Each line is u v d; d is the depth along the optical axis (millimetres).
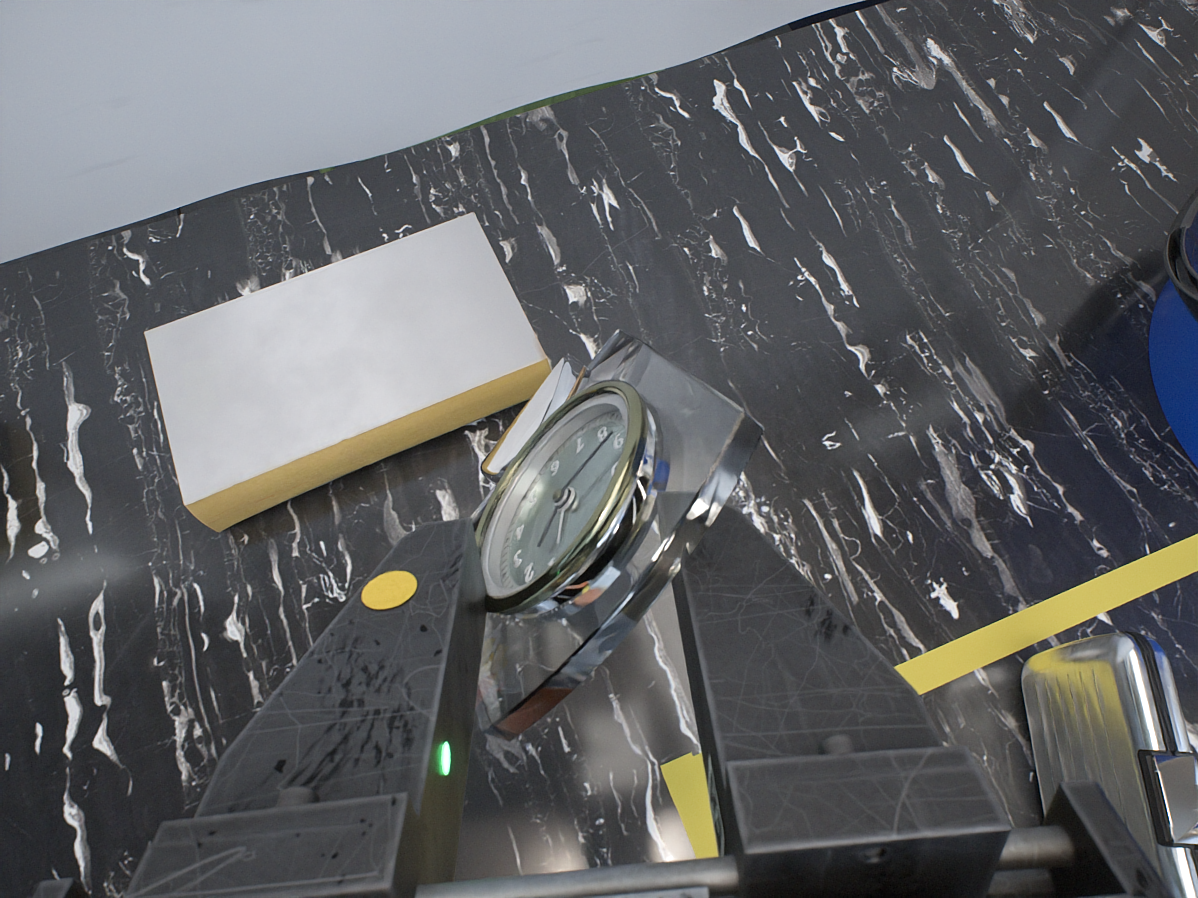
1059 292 408
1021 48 479
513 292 373
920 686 328
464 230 392
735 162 446
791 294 409
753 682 124
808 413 381
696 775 315
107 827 310
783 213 431
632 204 434
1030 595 344
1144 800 246
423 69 414
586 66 457
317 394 352
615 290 411
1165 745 248
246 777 116
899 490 364
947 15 492
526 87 455
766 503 362
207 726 325
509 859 304
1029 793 312
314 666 134
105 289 414
